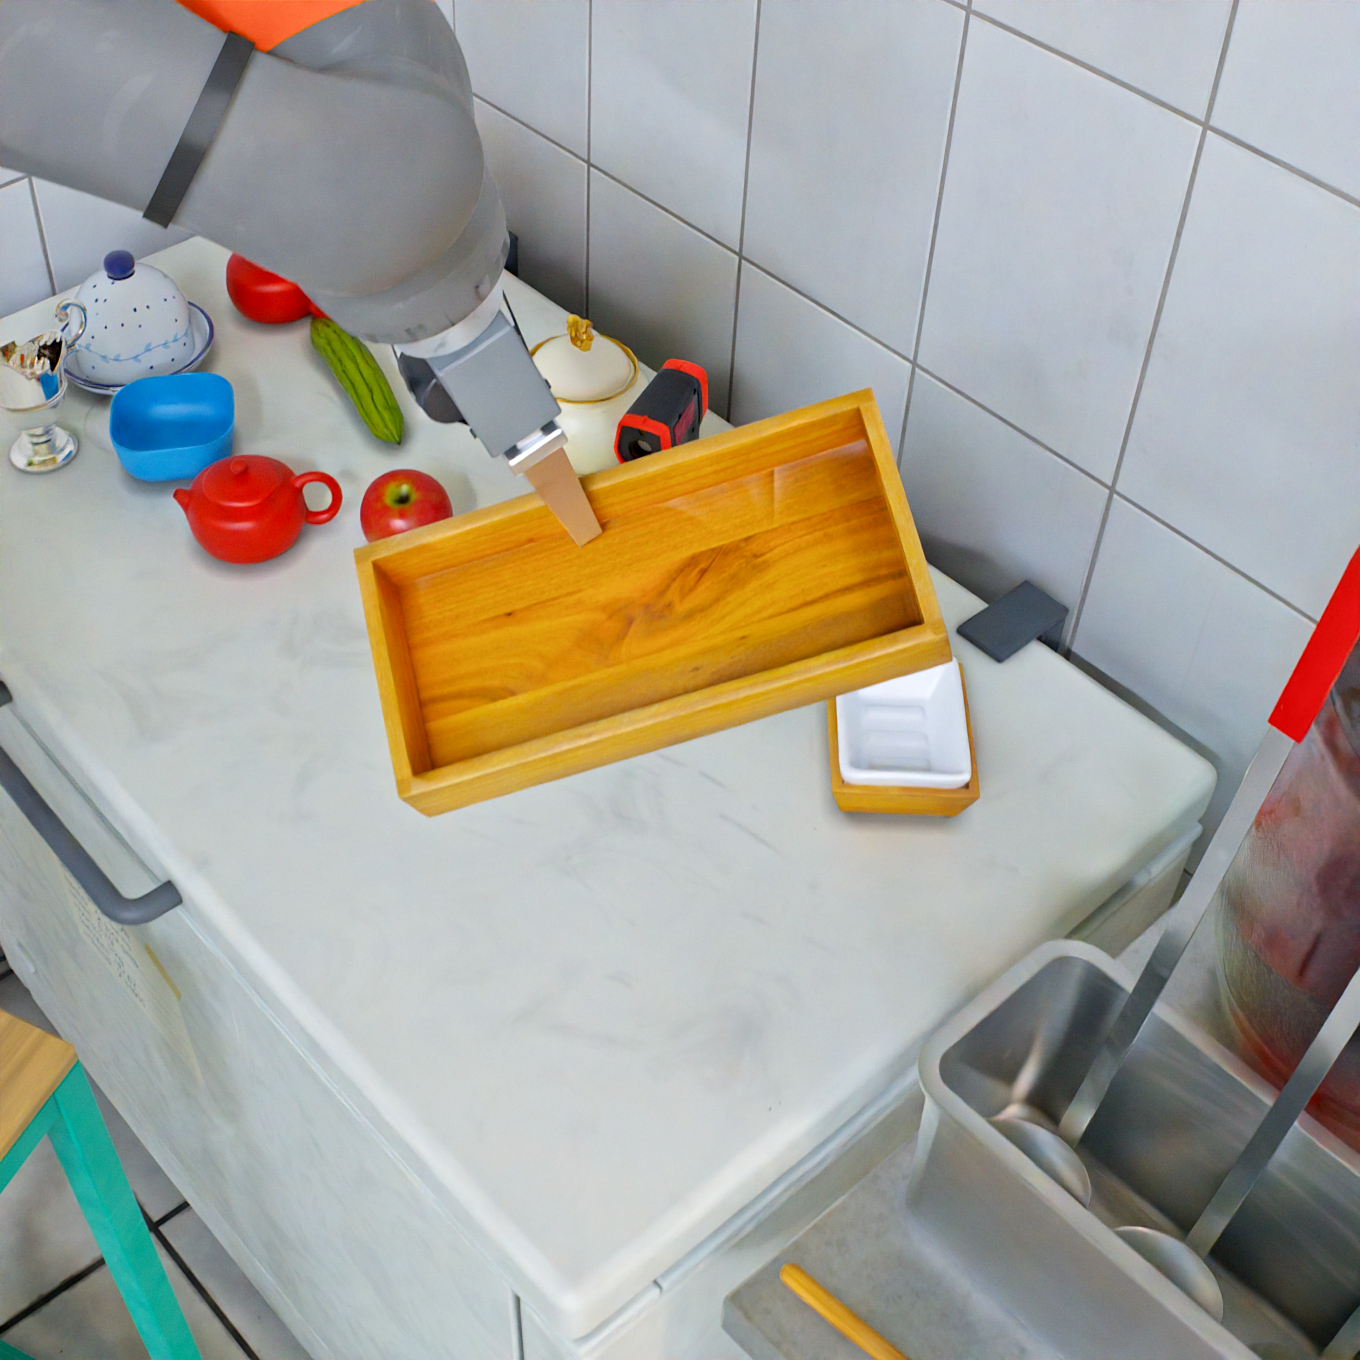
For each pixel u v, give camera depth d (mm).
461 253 793
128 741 1215
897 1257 996
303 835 1165
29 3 604
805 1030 1077
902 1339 962
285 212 679
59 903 1568
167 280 1472
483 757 959
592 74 1543
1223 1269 991
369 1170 1152
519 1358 1110
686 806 1197
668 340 1648
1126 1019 950
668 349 1654
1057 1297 920
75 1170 1118
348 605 1317
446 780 960
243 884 1135
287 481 1333
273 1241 1567
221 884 1134
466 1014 1075
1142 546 1318
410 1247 1172
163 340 1461
